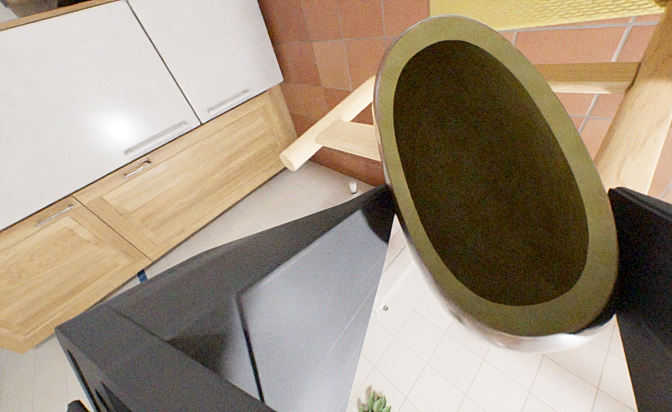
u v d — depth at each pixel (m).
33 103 1.027
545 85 0.054
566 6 0.391
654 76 0.232
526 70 0.055
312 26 1.347
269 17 1.537
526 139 0.082
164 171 1.517
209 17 1.331
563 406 0.840
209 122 1.592
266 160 1.985
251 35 1.506
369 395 0.910
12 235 1.174
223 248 0.051
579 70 0.286
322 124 0.394
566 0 0.387
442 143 0.135
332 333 0.060
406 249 1.255
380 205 0.080
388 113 0.068
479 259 0.119
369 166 1.740
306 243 0.051
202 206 1.758
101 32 1.086
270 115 1.869
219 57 1.431
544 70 0.308
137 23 1.153
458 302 0.059
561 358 0.928
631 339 0.053
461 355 1.002
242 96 1.540
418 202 0.117
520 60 0.056
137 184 1.445
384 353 1.068
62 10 1.043
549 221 0.088
